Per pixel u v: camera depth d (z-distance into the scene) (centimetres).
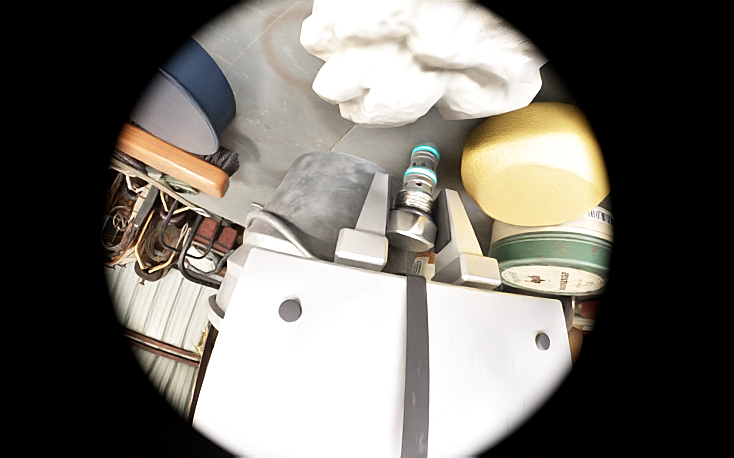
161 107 10.4
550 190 7.1
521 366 5.3
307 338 5.2
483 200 9.6
